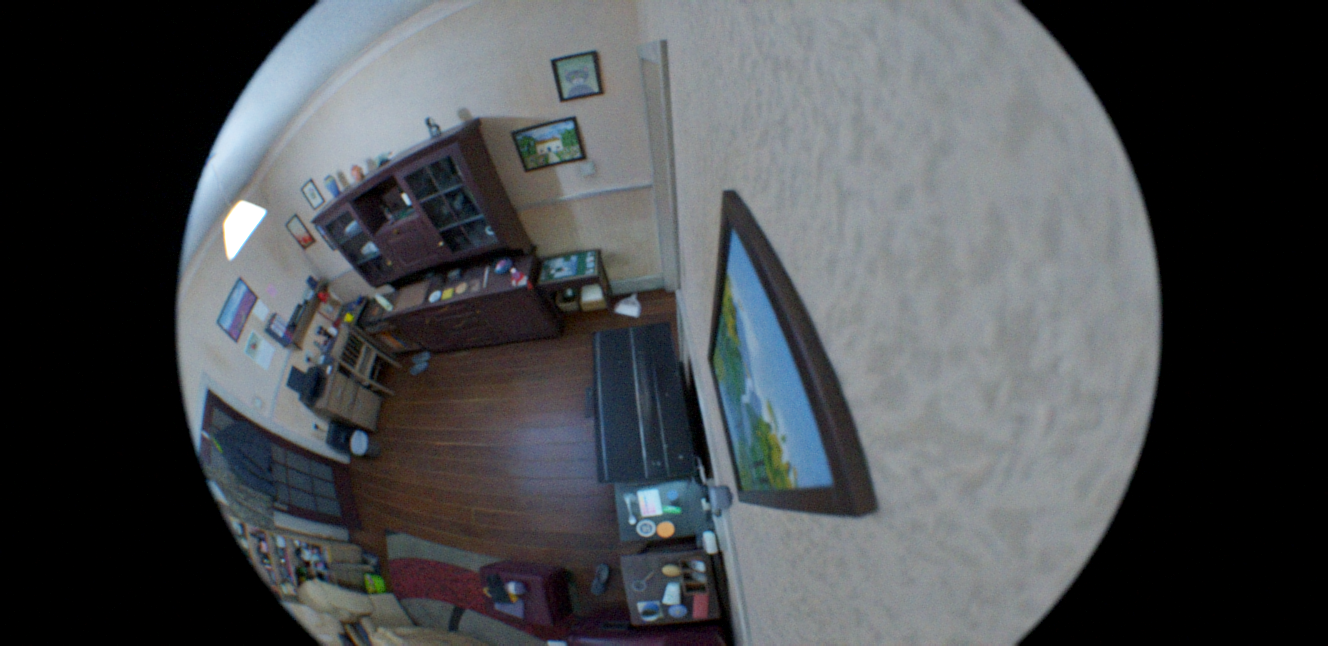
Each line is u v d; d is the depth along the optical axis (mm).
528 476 1815
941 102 52
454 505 1622
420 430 1997
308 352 1486
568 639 812
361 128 886
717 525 856
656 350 1099
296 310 1353
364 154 1053
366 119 857
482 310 2016
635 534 1037
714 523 884
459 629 881
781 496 251
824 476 182
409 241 1476
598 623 956
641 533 1025
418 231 1444
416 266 1666
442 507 1596
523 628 1031
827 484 176
